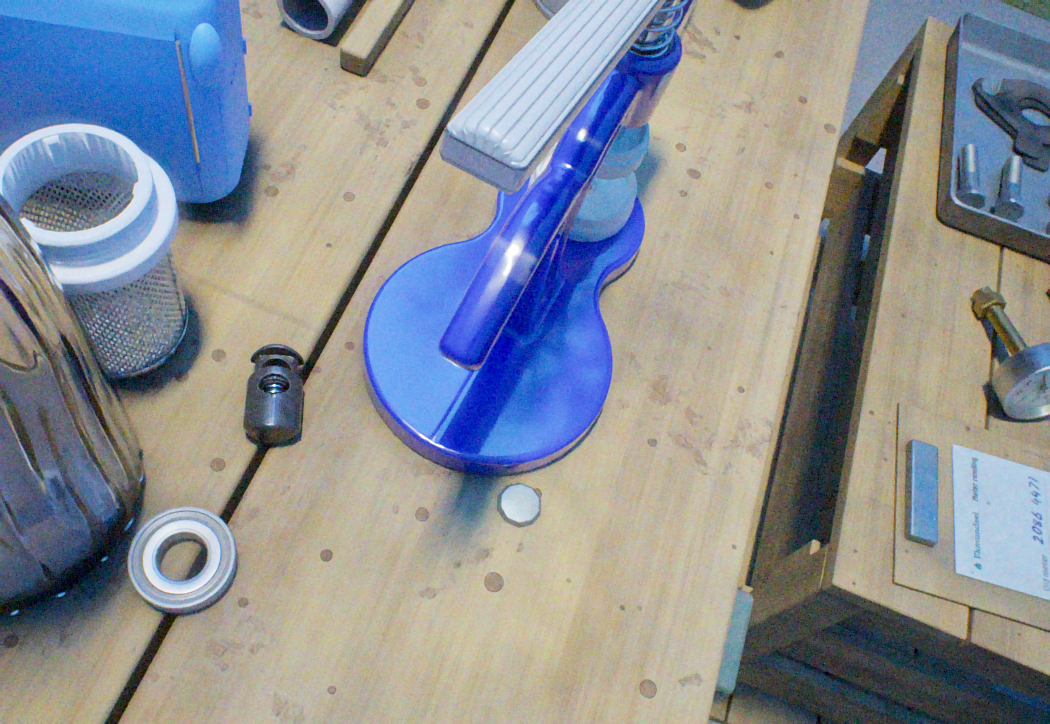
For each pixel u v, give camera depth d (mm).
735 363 349
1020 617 649
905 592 647
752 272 372
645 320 351
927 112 895
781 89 427
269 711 263
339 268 338
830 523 788
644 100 295
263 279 330
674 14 278
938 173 857
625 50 197
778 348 356
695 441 330
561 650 286
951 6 1756
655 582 302
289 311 326
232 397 306
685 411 335
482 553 296
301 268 335
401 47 397
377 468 304
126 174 267
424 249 349
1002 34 933
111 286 251
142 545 272
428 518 299
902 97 1001
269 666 269
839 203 1153
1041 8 1818
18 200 256
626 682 285
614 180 355
